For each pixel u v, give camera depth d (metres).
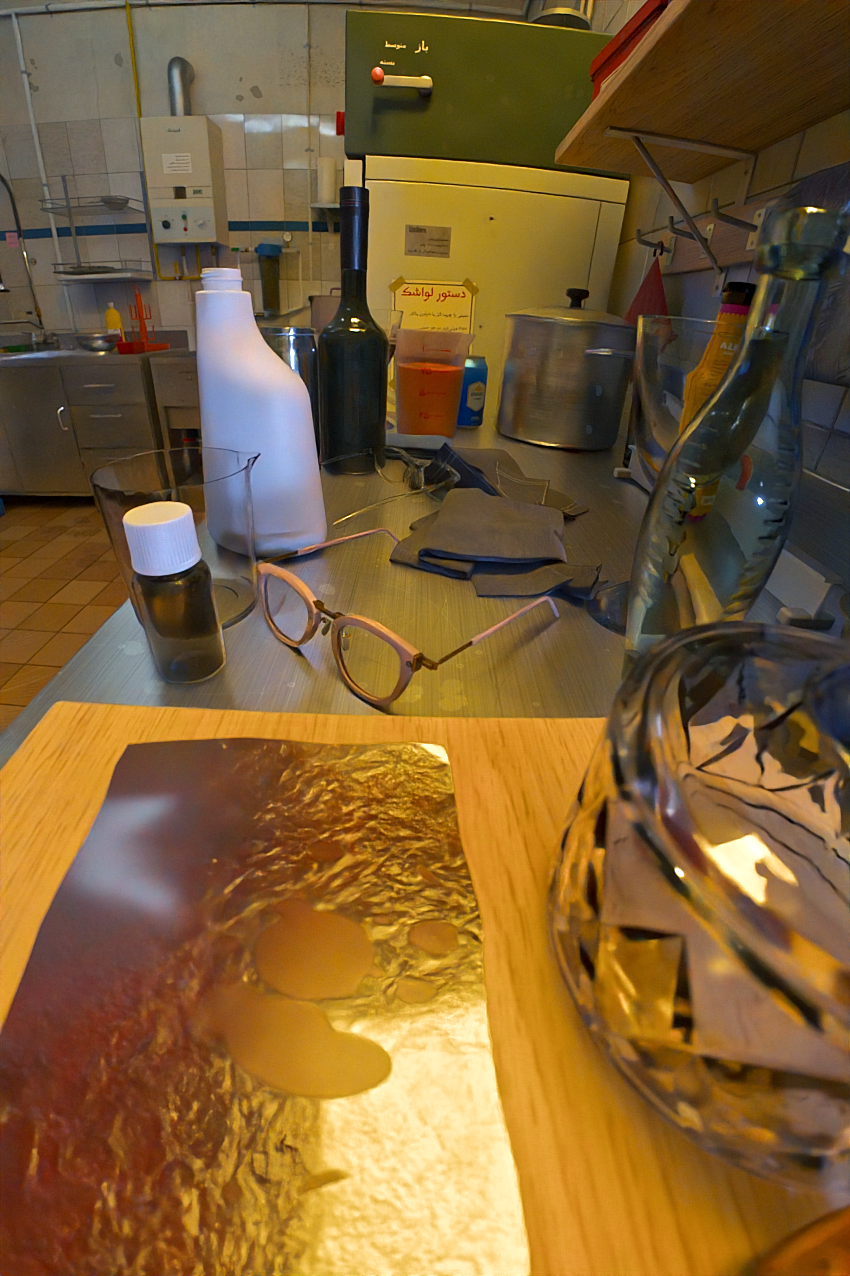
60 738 0.181
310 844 0.151
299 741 0.181
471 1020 0.111
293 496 0.342
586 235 0.850
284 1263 0.072
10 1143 0.081
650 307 0.732
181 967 0.117
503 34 0.682
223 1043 0.103
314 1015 0.110
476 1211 0.080
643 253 0.835
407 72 0.713
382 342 0.501
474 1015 0.112
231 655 0.269
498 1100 0.097
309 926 0.129
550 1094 0.100
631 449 0.618
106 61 1.954
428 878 0.144
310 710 0.237
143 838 0.146
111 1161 0.082
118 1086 0.093
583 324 0.647
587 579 0.327
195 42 1.935
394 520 0.452
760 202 0.495
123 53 1.941
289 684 0.252
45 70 1.955
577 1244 0.078
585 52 0.692
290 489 0.339
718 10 0.286
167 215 2.190
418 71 0.712
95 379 2.267
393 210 0.832
